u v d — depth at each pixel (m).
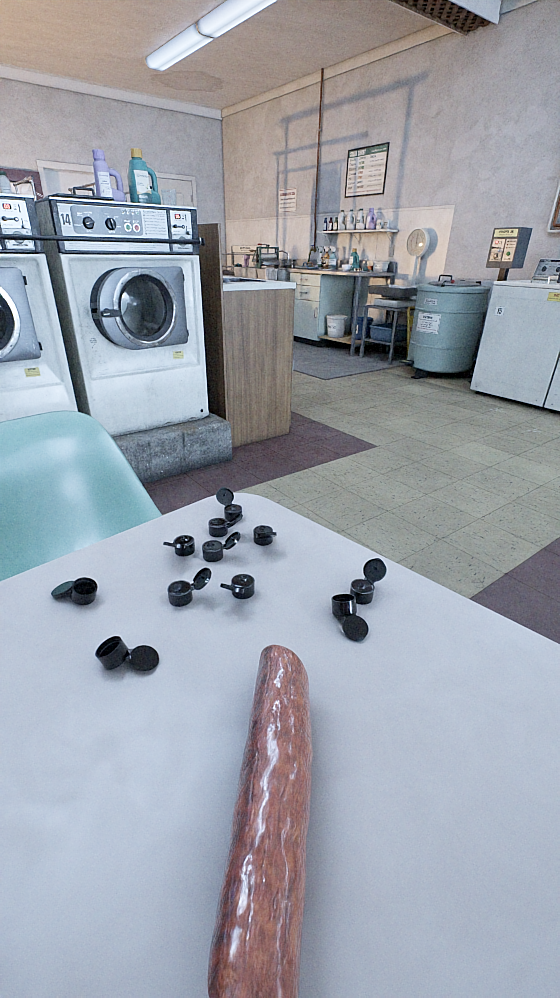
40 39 4.716
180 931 0.277
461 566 1.838
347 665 0.457
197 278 2.297
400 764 0.369
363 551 0.631
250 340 2.661
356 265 5.606
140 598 0.540
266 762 0.315
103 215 1.948
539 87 3.783
